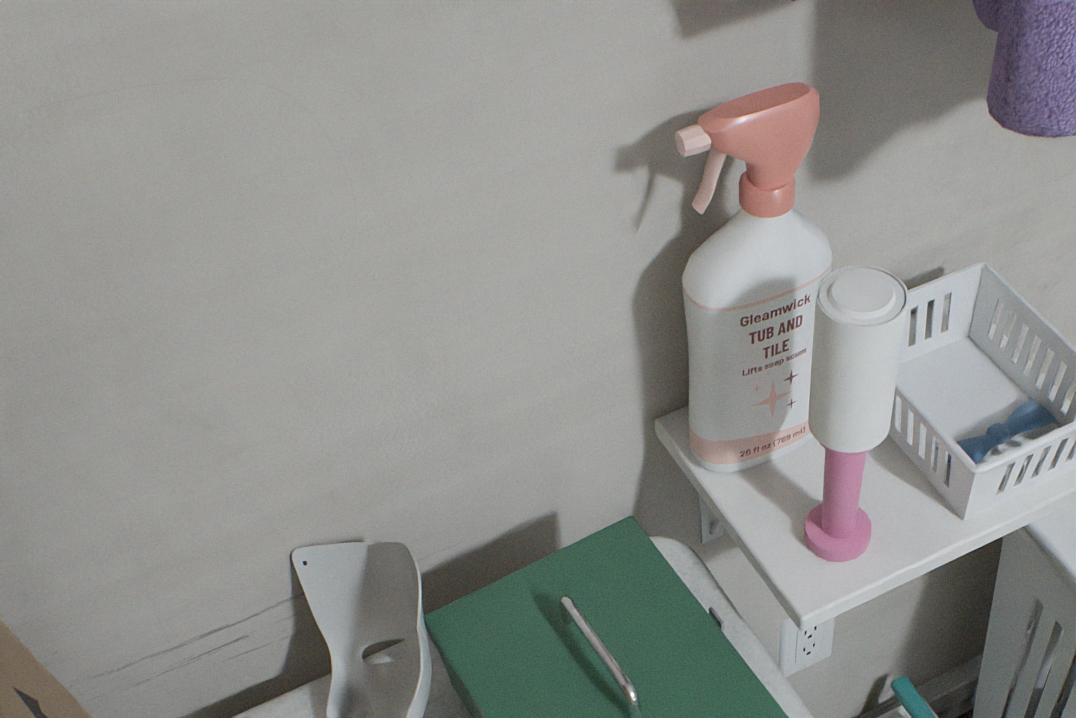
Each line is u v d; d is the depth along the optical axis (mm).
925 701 1514
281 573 837
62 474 687
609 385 858
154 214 599
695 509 1026
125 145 567
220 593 822
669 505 1003
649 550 814
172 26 537
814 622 823
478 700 754
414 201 668
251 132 592
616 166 718
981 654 1601
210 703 903
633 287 798
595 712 749
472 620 786
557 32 633
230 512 772
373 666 812
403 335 734
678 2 655
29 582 733
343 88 599
